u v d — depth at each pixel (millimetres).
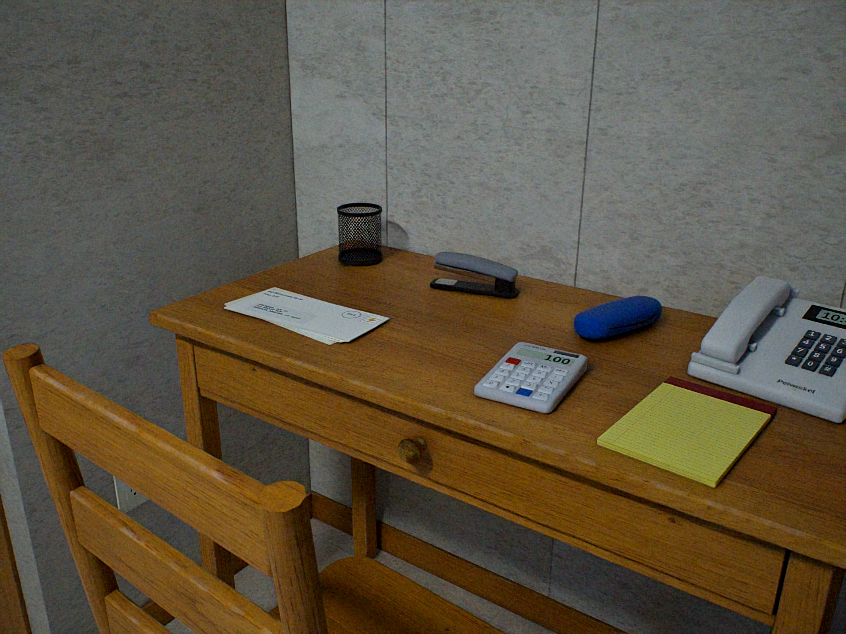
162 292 1442
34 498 1318
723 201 1170
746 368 985
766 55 1079
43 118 1188
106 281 1340
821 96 1056
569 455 844
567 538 919
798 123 1081
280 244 1668
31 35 1147
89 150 1261
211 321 1183
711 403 935
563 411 931
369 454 1064
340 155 1571
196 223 1471
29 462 1295
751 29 1080
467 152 1399
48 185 1218
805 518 741
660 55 1159
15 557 1392
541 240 1367
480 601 1695
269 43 1521
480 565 1691
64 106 1211
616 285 1311
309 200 1657
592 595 1538
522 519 950
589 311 1127
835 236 1097
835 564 711
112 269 1344
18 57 1138
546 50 1258
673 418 901
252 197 1573
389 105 1466
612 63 1204
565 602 1584
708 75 1129
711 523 799
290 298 1263
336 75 1516
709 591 831
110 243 1330
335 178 1597
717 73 1122
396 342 1115
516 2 1263
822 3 1023
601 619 1544
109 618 786
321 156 1601
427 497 1722
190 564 629
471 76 1349
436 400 954
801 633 777
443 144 1423
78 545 747
